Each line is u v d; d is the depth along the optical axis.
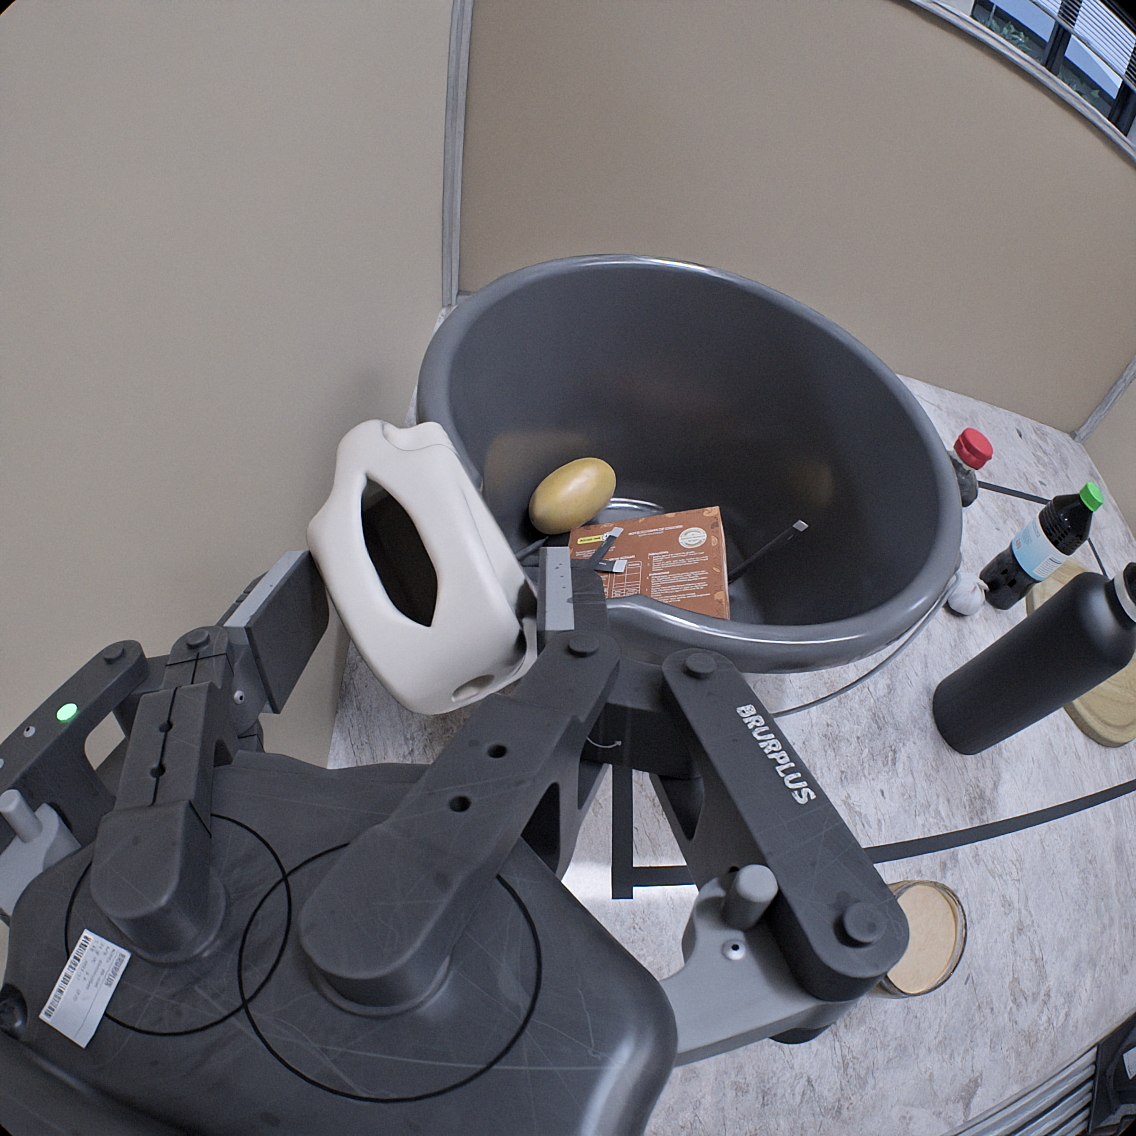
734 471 0.520
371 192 0.348
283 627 0.113
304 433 0.315
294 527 0.317
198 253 0.164
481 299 0.343
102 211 0.104
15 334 0.086
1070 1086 0.222
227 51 0.126
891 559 0.332
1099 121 0.353
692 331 0.449
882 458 0.378
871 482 0.388
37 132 0.065
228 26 0.117
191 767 0.059
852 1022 0.321
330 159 0.259
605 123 0.546
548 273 0.378
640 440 0.534
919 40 0.379
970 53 0.369
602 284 0.409
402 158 0.402
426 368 0.296
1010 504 0.697
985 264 0.631
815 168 0.567
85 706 0.072
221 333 0.197
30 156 0.067
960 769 0.456
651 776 0.097
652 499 0.576
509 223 0.665
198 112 0.129
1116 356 0.697
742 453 0.504
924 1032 0.310
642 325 0.446
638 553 0.459
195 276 0.166
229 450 0.224
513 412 0.434
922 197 0.568
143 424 0.155
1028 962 0.338
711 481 0.541
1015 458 0.773
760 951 0.052
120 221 0.114
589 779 0.092
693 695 0.082
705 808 0.073
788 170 0.576
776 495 0.492
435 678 0.114
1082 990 0.309
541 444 0.489
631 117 0.537
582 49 0.464
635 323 0.443
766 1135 0.265
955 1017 0.315
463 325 0.326
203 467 0.202
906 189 0.564
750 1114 0.277
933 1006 0.324
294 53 0.173
